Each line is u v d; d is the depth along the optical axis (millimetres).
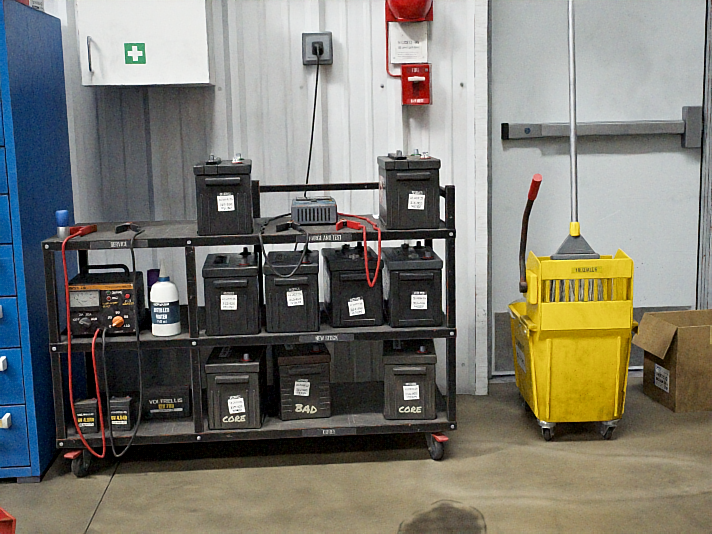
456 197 3735
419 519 2676
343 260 3054
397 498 2830
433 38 3633
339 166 3683
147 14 3236
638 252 4030
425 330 3025
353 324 3067
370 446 3276
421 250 3235
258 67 3602
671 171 3986
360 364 3811
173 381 3745
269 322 3010
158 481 3003
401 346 3179
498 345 4047
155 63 3263
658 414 3548
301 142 3658
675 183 3995
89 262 3663
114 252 3671
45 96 3227
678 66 3919
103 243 2909
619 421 3479
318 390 3125
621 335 3159
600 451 3180
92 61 3247
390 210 2971
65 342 2956
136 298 2927
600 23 3869
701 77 3933
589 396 3210
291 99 3628
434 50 3640
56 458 3227
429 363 3068
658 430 3373
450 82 3659
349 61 3623
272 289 2993
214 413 3037
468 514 2702
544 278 3107
